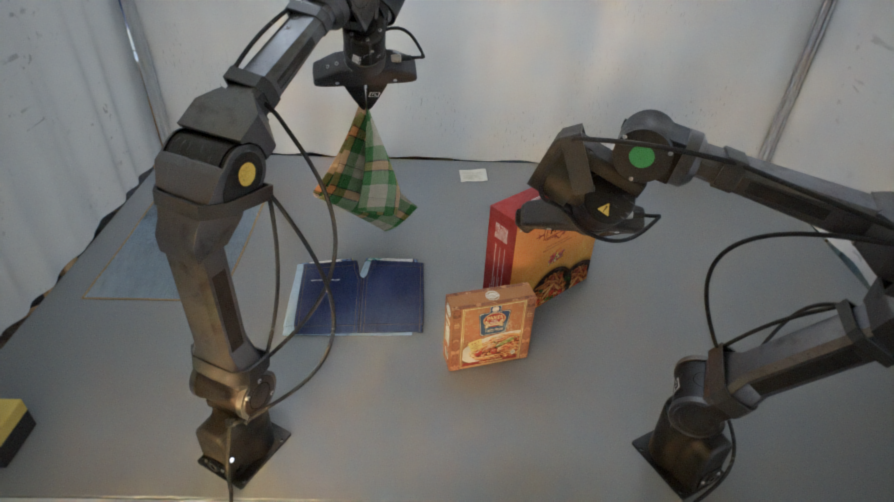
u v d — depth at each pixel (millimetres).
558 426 826
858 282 1112
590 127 1415
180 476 747
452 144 1442
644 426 831
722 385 661
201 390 698
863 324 576
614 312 1022
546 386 884
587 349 948
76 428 800
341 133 1421
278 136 1430
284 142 1438
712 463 720
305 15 637
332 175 1023
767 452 804
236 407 677
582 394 873
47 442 782
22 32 957
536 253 935
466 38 1286
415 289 1043
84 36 1114
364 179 994
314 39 635
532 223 708
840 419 853
